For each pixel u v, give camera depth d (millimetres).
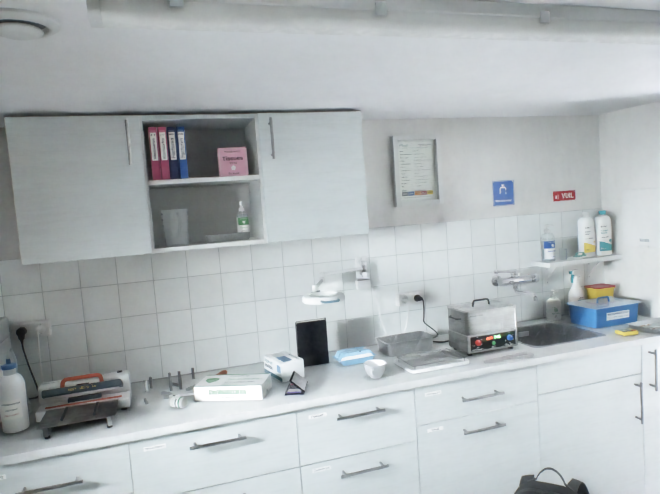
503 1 1190
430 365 2380
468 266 2958
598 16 1270
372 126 2749
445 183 2896
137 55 1392
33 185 1997
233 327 2577
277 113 2264
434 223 2880
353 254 2746
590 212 3196
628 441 2602
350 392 2120
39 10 1057
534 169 3067
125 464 1890
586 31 1269
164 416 2005
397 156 2755
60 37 1218
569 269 3171
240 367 2568
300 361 2337
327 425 2117
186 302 2503
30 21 1071
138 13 965
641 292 3017
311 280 2685
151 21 983
